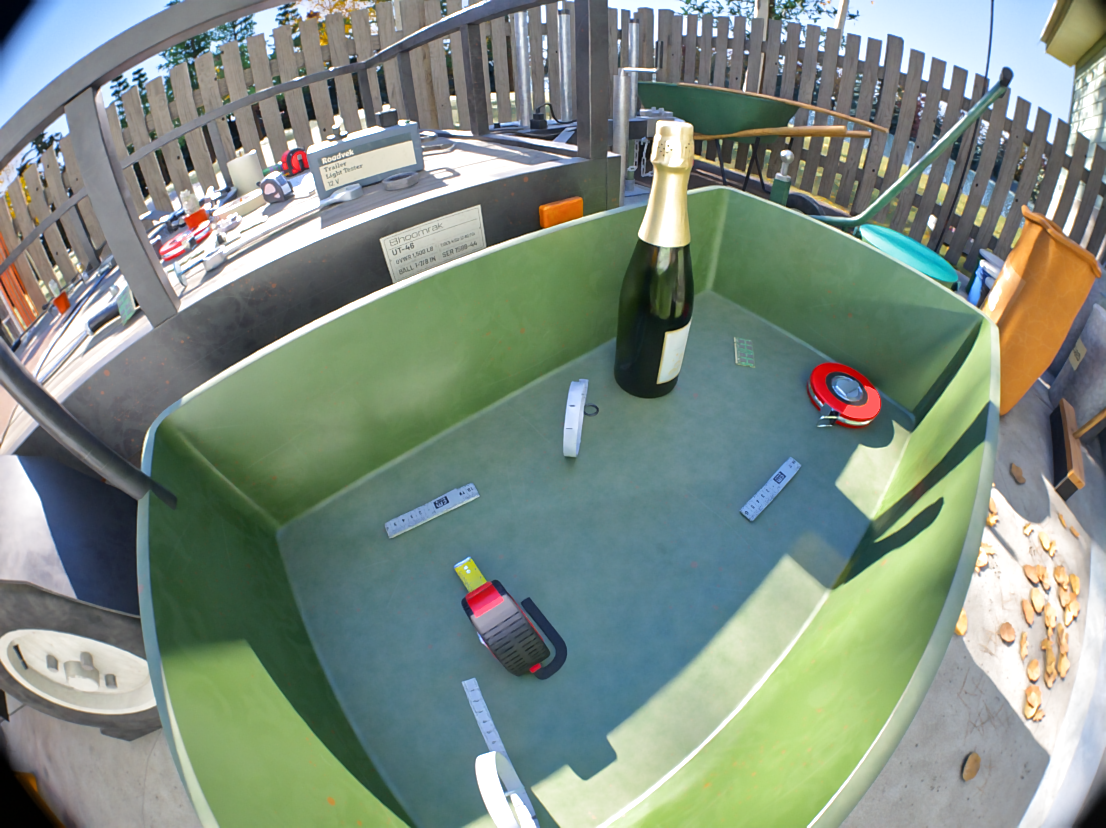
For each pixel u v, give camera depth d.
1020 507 0.567
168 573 0.159
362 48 1.251
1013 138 0.817
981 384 0.259
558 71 1.947
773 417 0.473
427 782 0.209
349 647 0.289
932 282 0.367
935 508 0.218
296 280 0.349
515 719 0.255
